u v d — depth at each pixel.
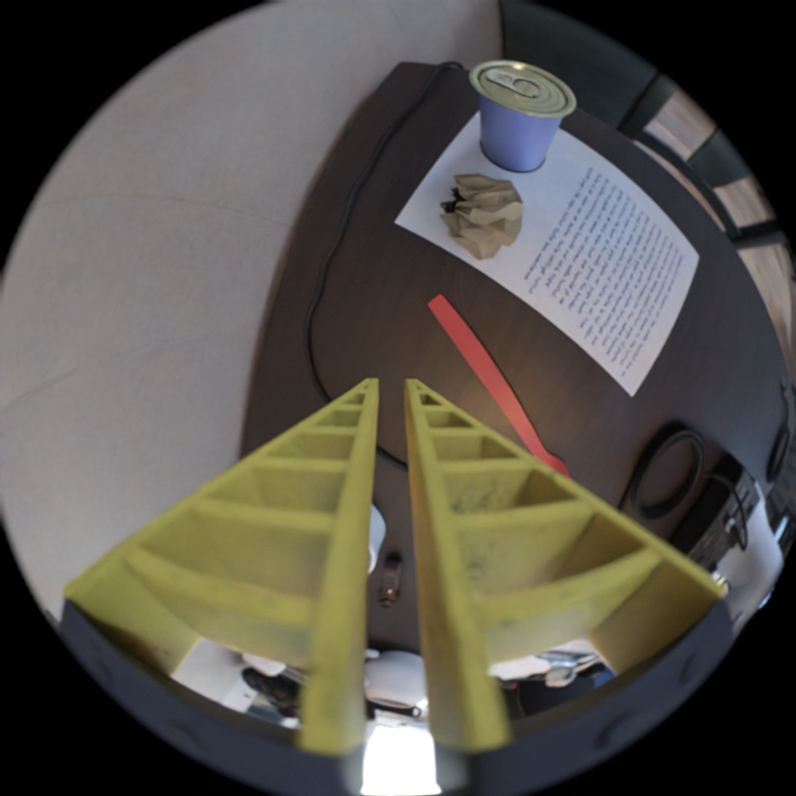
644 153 0.108
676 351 0.165
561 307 0.187
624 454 0.204
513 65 0.063
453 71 0.128
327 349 0.242
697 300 0.142
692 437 0.164
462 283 0.201
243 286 0.219
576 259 0.173
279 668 0.516
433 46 0.145
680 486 0.191
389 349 0.229
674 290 0.150
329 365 0.246
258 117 0.109
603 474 0.214
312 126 0.160
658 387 0.179
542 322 0.195
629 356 0.181
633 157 0.117
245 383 0.292
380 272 0.213
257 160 0.143
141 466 0.167
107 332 0.102
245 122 0.103
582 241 0.167
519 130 0.102
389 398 0.242
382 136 0.169
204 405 0.236
